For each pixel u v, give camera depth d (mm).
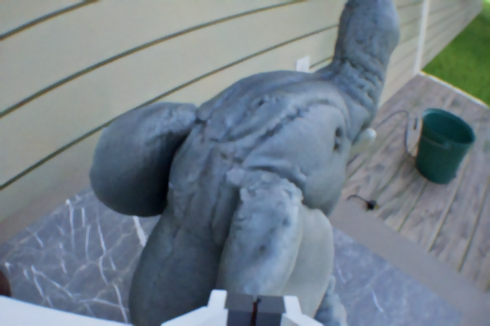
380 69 185
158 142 196
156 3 543
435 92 1810
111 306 337
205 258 199
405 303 306
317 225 183
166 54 622
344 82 192
